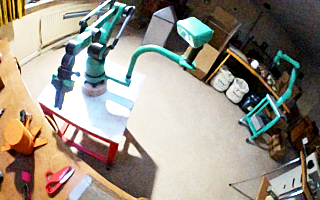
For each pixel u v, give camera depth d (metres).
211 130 1.622
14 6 0.457
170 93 1.781
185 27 0.341
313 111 1.940
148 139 1.251
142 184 0.942
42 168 0.228
